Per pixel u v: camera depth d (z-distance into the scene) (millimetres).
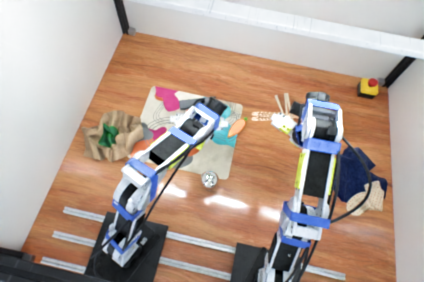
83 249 1063
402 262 1056
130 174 710
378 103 1389
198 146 927
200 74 1414
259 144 1271
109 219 1086
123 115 1232
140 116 1303
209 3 615
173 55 1455
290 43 1359
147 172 713
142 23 1450
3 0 757
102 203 1135
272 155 1252
